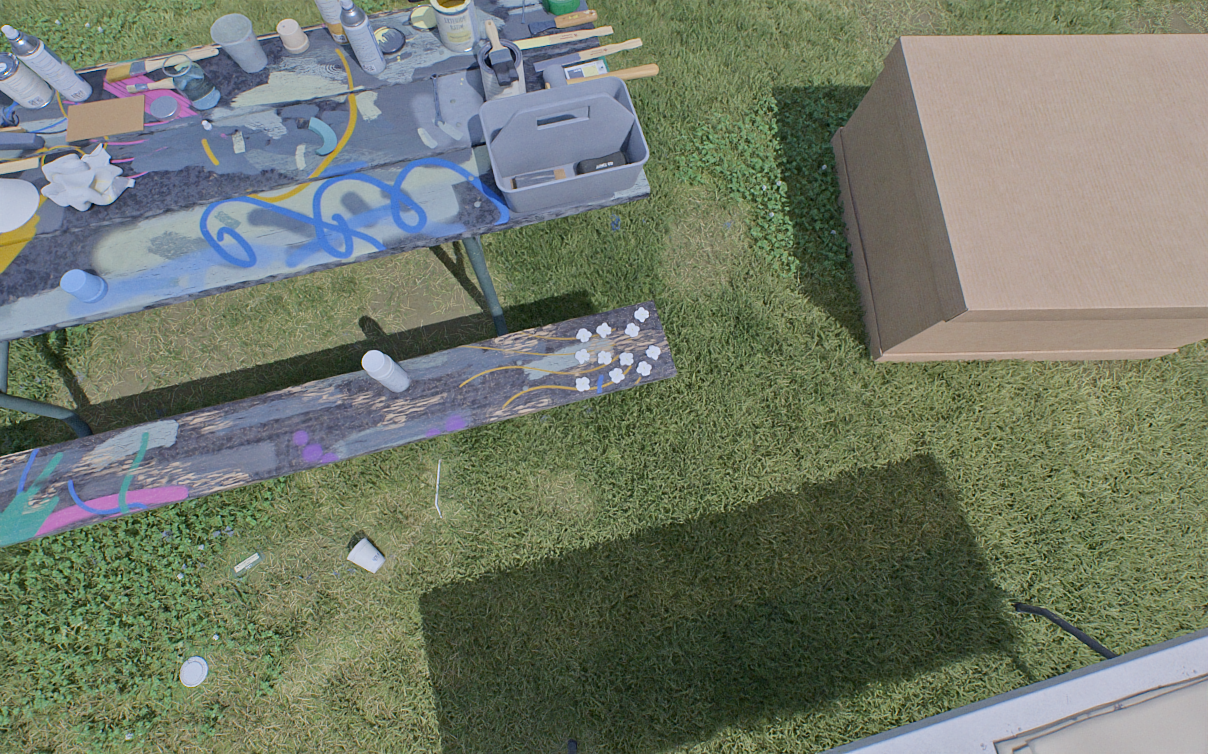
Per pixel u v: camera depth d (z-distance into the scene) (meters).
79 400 1.935
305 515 1.843
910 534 1.832
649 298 2.062
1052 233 1.595
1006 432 1.950
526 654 1.726
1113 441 1.930
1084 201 1.629
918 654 1.683
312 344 2.021
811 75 2.378
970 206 1.611
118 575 1.769
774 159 2.281
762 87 2.334
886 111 1.888
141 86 1.407
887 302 1.901
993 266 1.551
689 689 1.669
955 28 2.491
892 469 1.874
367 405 1.499
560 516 1.845
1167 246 1.586
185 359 1.990
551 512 1.853
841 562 1.809
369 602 1.761
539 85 1.443
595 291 2.096
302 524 1.834
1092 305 1.517
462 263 2.126
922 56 1.770
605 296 2.035
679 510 1.828
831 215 2.181
